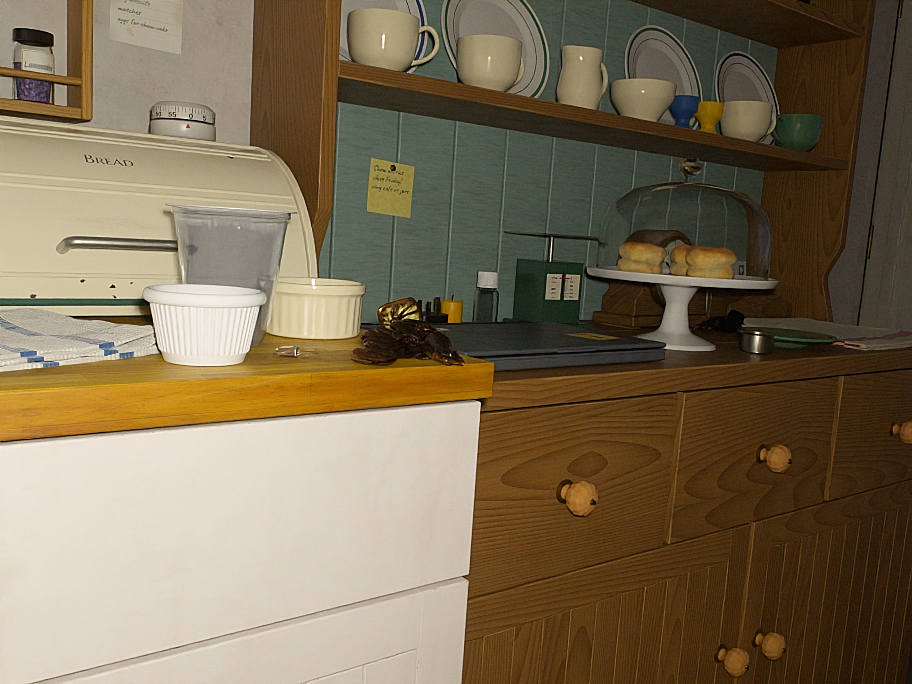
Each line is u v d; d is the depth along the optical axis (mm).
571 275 1339
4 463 449
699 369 1038
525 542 919
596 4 1424
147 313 731
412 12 1179
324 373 547
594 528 985
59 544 473
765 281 1124
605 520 995
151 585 509
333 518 580
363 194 1207
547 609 957
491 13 1280
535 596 941
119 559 494
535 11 1347
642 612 1067
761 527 1205
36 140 727
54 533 470
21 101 885
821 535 1315
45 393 446
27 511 460
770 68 1742
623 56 1480
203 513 522
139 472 494
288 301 685
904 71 2442
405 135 1235
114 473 485
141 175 754
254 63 1085
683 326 1221
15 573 461
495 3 1288
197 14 1052
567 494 919
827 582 1350
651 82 1284
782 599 1272
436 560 642
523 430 892
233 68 1089
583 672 1013
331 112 956
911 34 2424
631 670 1070
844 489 1337
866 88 2481
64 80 908
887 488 1428
